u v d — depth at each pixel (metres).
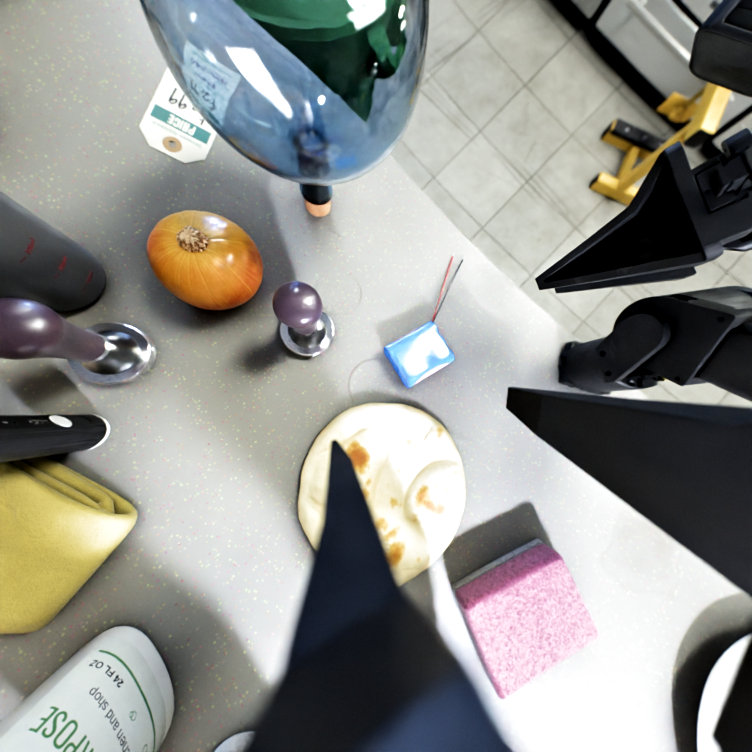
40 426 0.237
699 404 0.093
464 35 1.579
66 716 0.211
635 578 0.350
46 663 0.268
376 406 0.321
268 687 0.285
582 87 1.642
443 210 1.440
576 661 0.328
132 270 0.318
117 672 0.244
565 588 0.303
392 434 0.321
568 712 0.320
